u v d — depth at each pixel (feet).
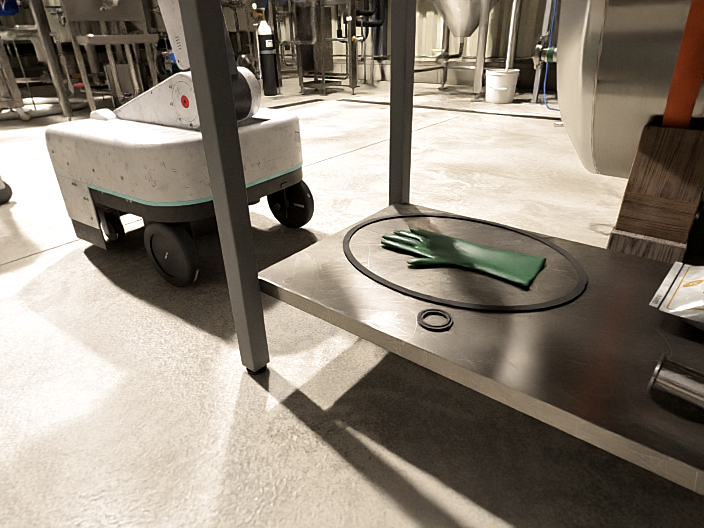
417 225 3.217
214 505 2.028
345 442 2.325
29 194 6.157
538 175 6.450
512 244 2.902
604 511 1.964
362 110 12.097
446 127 9.754
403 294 2.380
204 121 2.115
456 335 2.052
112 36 9.769
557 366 1.850
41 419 2.507
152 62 11.160
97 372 2.851
